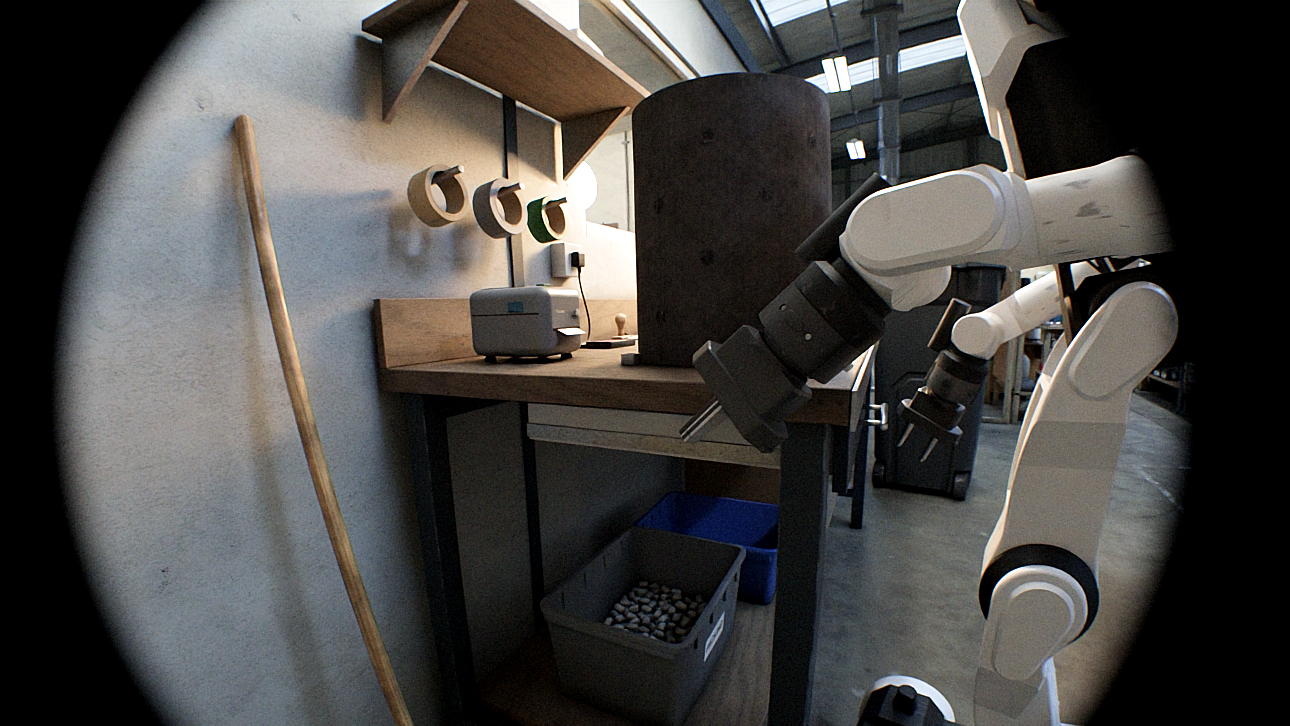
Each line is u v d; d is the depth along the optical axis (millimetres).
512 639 1222
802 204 672
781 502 577
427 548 909
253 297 671
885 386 2533
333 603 798
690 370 684
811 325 401
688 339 713
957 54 8870
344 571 631
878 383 2565
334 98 750
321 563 779
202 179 593
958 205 324
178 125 553
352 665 828
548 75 997
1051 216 306
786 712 613
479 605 1115
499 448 1153
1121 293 444
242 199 644
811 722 1123
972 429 2306
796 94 646
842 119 11174
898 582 1704
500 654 1183
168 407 579
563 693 1007
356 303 821
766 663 1074
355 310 820
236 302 650
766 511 1544
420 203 821
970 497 2407
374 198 835
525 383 701
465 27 790
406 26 766
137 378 543
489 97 1059
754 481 1843
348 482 822
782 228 666
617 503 1679
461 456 1050
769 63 8724
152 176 535
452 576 926
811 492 558
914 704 875
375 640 638
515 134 1134
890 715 875
